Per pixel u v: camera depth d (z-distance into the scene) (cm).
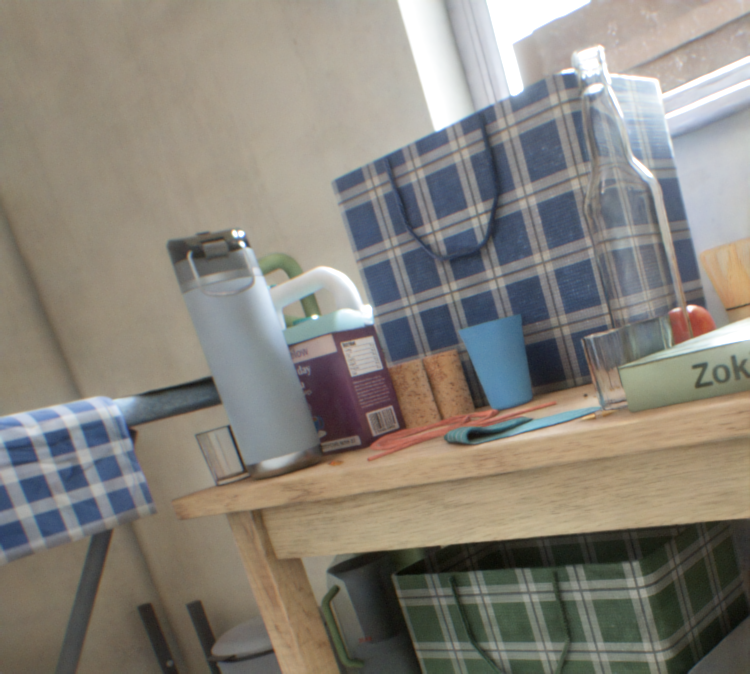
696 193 132.0
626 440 64.1
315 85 164.8
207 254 87.0
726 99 121.9
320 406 101.9
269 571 100.3
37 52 205.5
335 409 100.9
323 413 102.0
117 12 187.0
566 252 102.2
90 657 242.3
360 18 154.6
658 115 110.5
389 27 152.0
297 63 165.4
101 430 93.8
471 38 157.8
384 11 151.5
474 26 156.6
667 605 96.4
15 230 234.9
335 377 99.3
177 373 217.7
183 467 229.7
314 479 85.0
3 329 232.3
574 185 98.9
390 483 79.4
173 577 250.3
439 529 85.0
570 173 98.7
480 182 105.5
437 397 111.6
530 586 103.3
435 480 76.2
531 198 102.5
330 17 158.0
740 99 121.0
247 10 167.8
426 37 153.8
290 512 96.8
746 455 64.7
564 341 106.4
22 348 235.4
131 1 183.7
